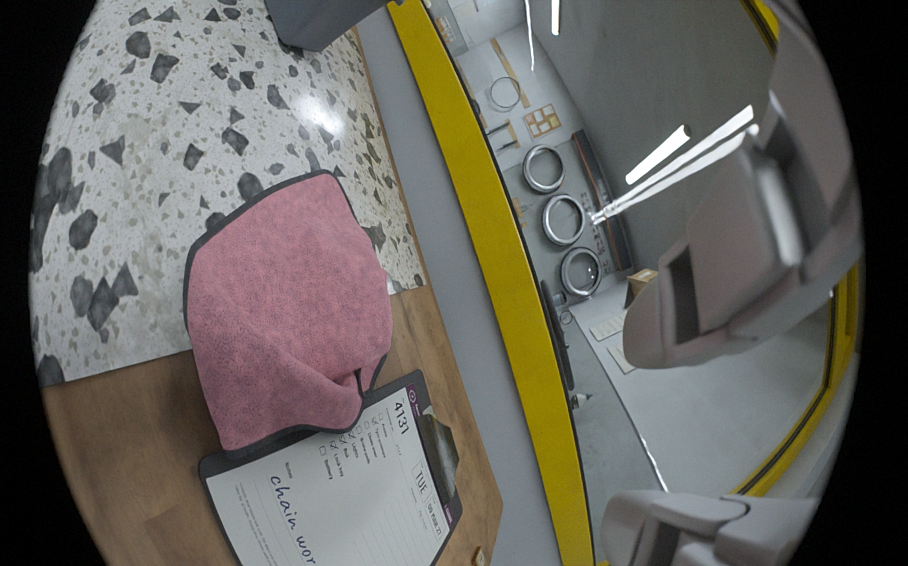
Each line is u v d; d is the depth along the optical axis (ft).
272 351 0.348
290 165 0.609
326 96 0.853
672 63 3.689
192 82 0.309
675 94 4.174
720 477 1.307
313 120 0.748
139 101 0.175
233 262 0.391
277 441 0.367
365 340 0.561
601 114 9.543
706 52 2.370
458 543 0.732
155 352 0.205
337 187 0.783
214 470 0.233
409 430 0.738
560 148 12.723
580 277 12.821
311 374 0.405
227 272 0.374
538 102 12.997
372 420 0.617
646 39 4.173
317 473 0.412
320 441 0.453
